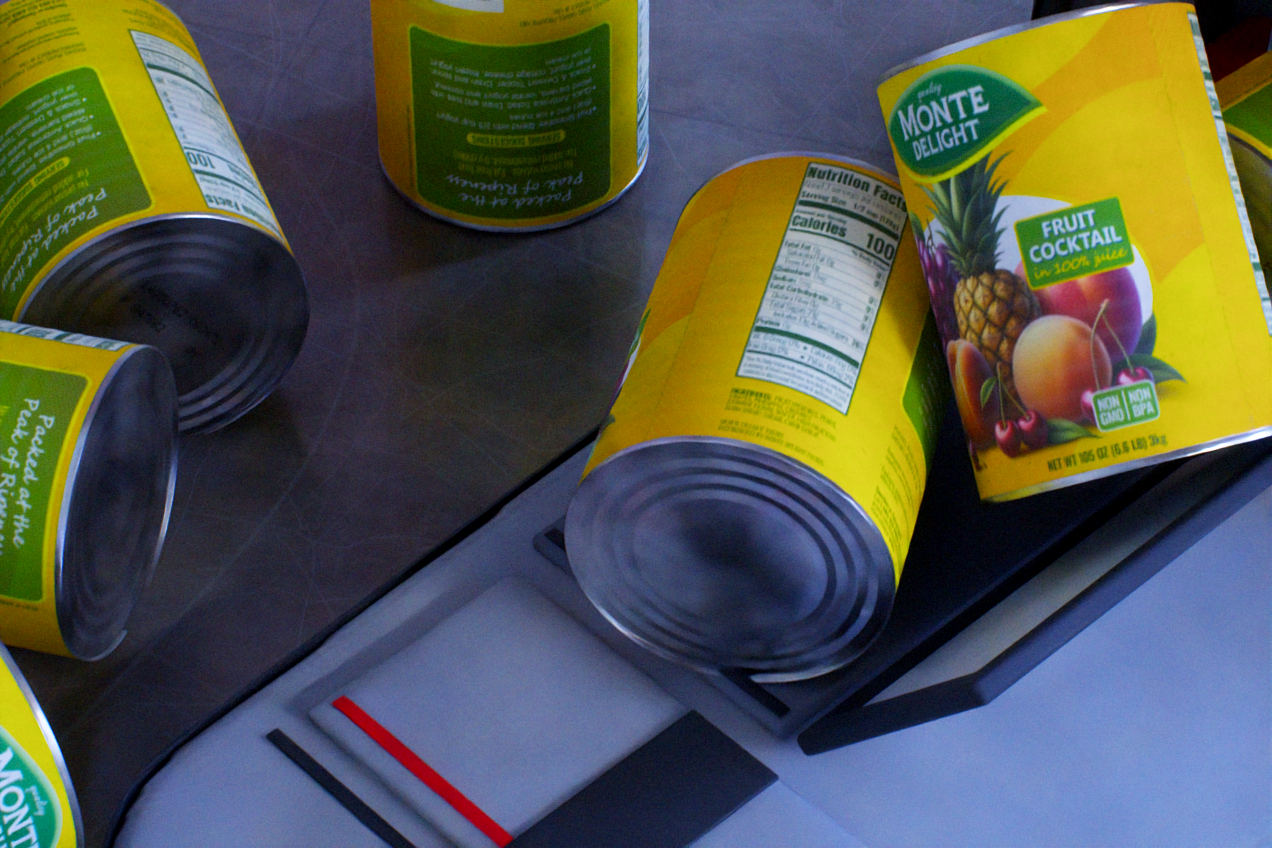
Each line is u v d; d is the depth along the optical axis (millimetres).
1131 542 787
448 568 830
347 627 817
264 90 993
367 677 797
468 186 938
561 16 901
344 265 939
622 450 759
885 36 1018
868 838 773
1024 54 766
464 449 889
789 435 754
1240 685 809
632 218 956
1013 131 767
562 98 920
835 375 771
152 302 855
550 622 810
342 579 855
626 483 766
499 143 926
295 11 1020
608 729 786
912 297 802
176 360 871
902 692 776
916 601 819
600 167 944
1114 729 798
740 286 788
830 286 789
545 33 903
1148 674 811
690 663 802
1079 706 803
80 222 841
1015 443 774
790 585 775
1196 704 804
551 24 902
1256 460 776
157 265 849
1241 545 842
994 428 779
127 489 824
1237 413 766
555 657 801
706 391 763
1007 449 776
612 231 952
